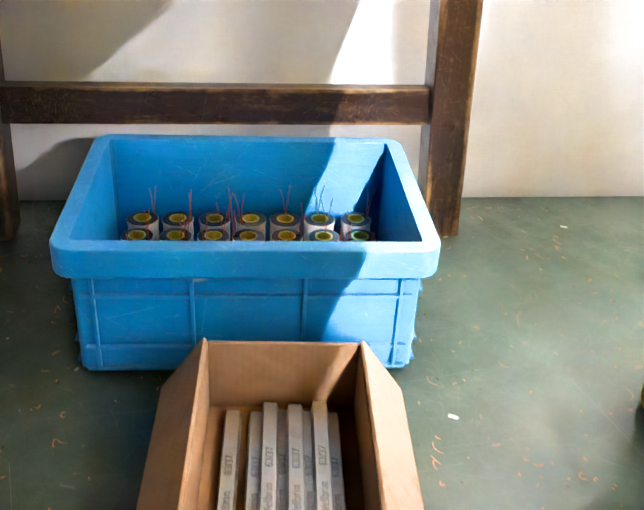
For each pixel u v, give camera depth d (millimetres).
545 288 1072
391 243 816
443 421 837
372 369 771
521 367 922
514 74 1204
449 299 1039
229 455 755
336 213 1095
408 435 767
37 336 931
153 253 785
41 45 1109
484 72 1197
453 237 1184
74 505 719
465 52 1025
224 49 1138
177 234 1010
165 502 630
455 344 954
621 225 1242
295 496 701
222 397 825
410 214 886
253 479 730
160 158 1035
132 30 1111
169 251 785
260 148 1038
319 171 1060
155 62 1137
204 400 768
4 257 1078
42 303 989
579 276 1103
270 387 820
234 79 1162
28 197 1223
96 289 821
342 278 816
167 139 1024
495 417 846
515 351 948
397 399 797
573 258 1146
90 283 810
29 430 798
